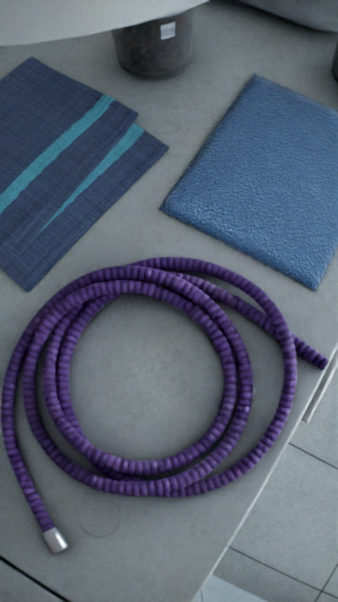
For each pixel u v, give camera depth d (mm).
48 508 410
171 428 432
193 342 456
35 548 398
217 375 446
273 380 444
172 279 452
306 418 542
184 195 501
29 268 478
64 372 437
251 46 571
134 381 445
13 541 399
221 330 459
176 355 452
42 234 489
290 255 479
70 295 447
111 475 408
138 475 419
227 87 548
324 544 1202
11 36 134
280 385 442
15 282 476
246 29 581
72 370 449
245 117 531
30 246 485
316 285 469
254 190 502
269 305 444
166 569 392
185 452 414
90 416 436
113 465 403
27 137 525
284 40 575
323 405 1322
